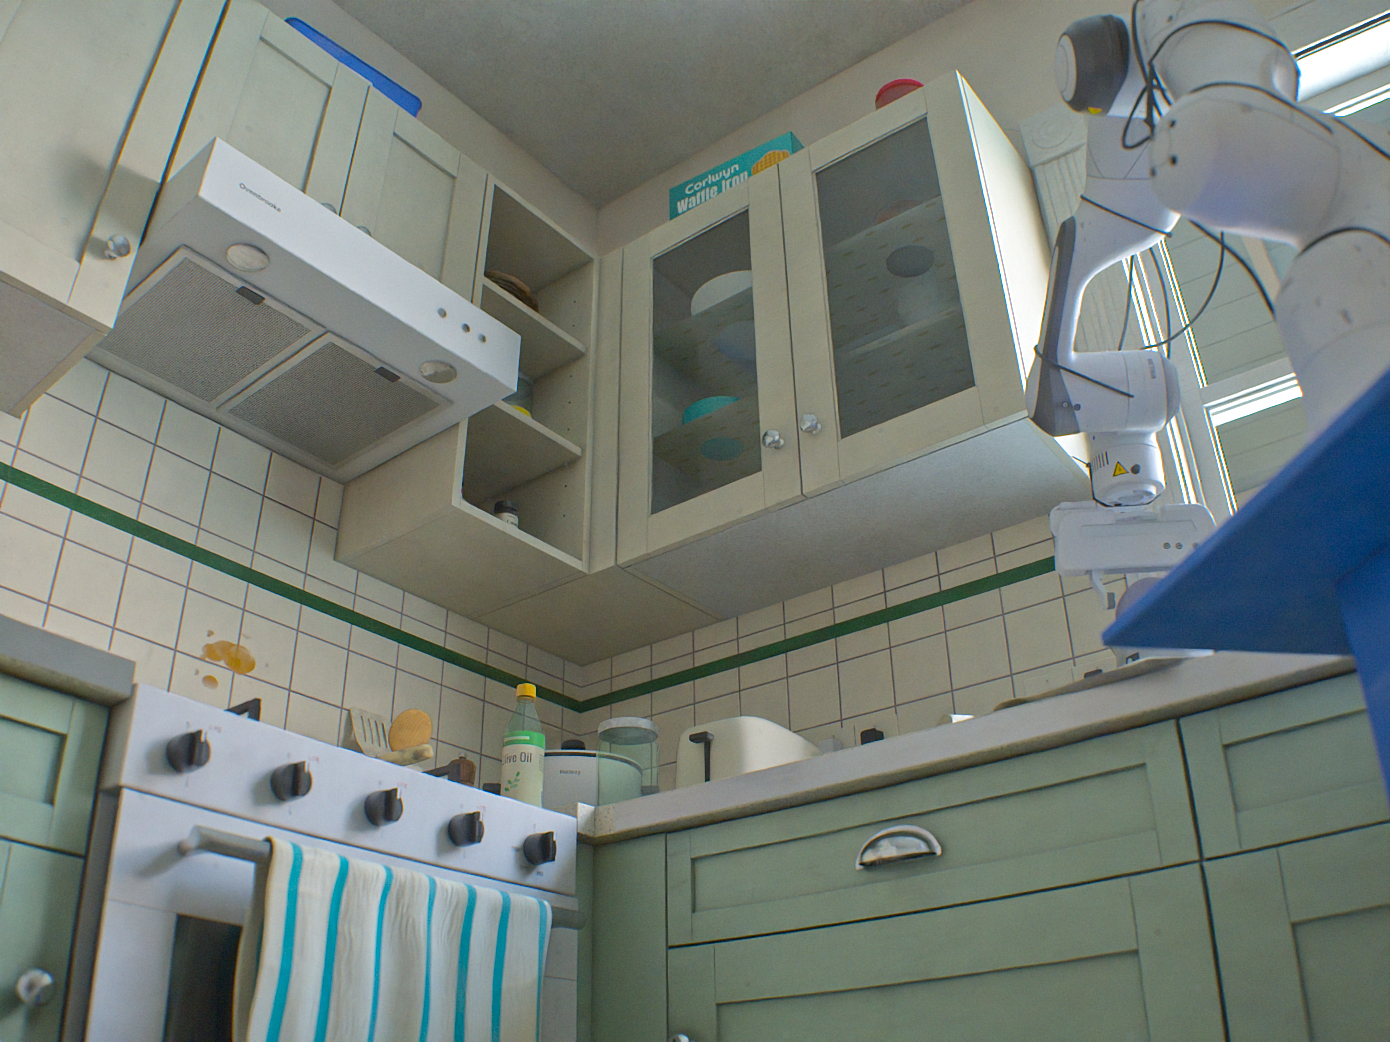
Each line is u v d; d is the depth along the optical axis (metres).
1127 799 1.104
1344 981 0.918
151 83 1.589
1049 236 2.143
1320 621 0.797
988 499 1.886
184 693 1.712
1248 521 0.659
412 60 2.634
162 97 1.600
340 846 1.141
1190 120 0.816
